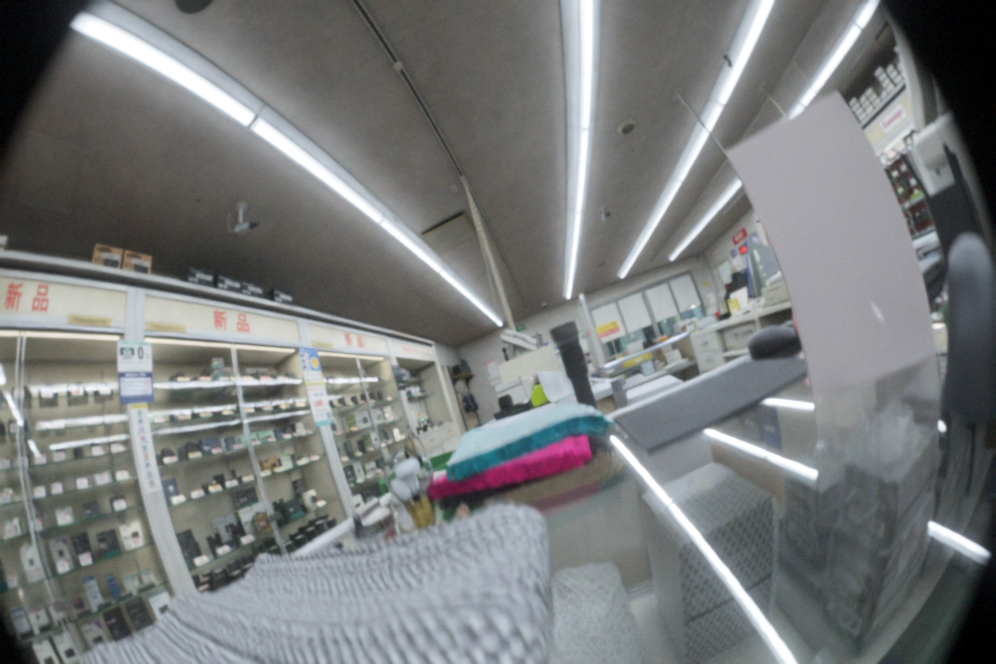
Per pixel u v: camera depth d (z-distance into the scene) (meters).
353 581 0.161
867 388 0.680
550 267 4.545
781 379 0.205
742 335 1.577
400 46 0.866
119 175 0.493
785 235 0.133
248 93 0.706
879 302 0.078
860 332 0.097
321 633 0.085
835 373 0.120
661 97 1.440
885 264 0.066
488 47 0.996
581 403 0.410
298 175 1.351
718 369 0.403
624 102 1.505
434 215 2.355
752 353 0.345
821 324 0.125
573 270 4.916
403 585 0.144
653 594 0.415
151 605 0.576
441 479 0.298
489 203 2.448
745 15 0.520
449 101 1.294
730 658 0.210
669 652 0.281
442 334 6.194
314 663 0.073
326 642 0.080
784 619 0.198
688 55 1.011
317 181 1.475
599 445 0.277
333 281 2.680
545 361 1.733
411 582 0.145
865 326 0.092
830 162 0.081
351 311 3.497
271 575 0.187
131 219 0.746
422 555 0.164
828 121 0.066
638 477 1.023
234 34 0.414
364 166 1.544
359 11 0.610
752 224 3.956
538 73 1.217
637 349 3.746
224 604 0.113
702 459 1.803
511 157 1.930
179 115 0.547
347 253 2.361
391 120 1.291
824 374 0.128
